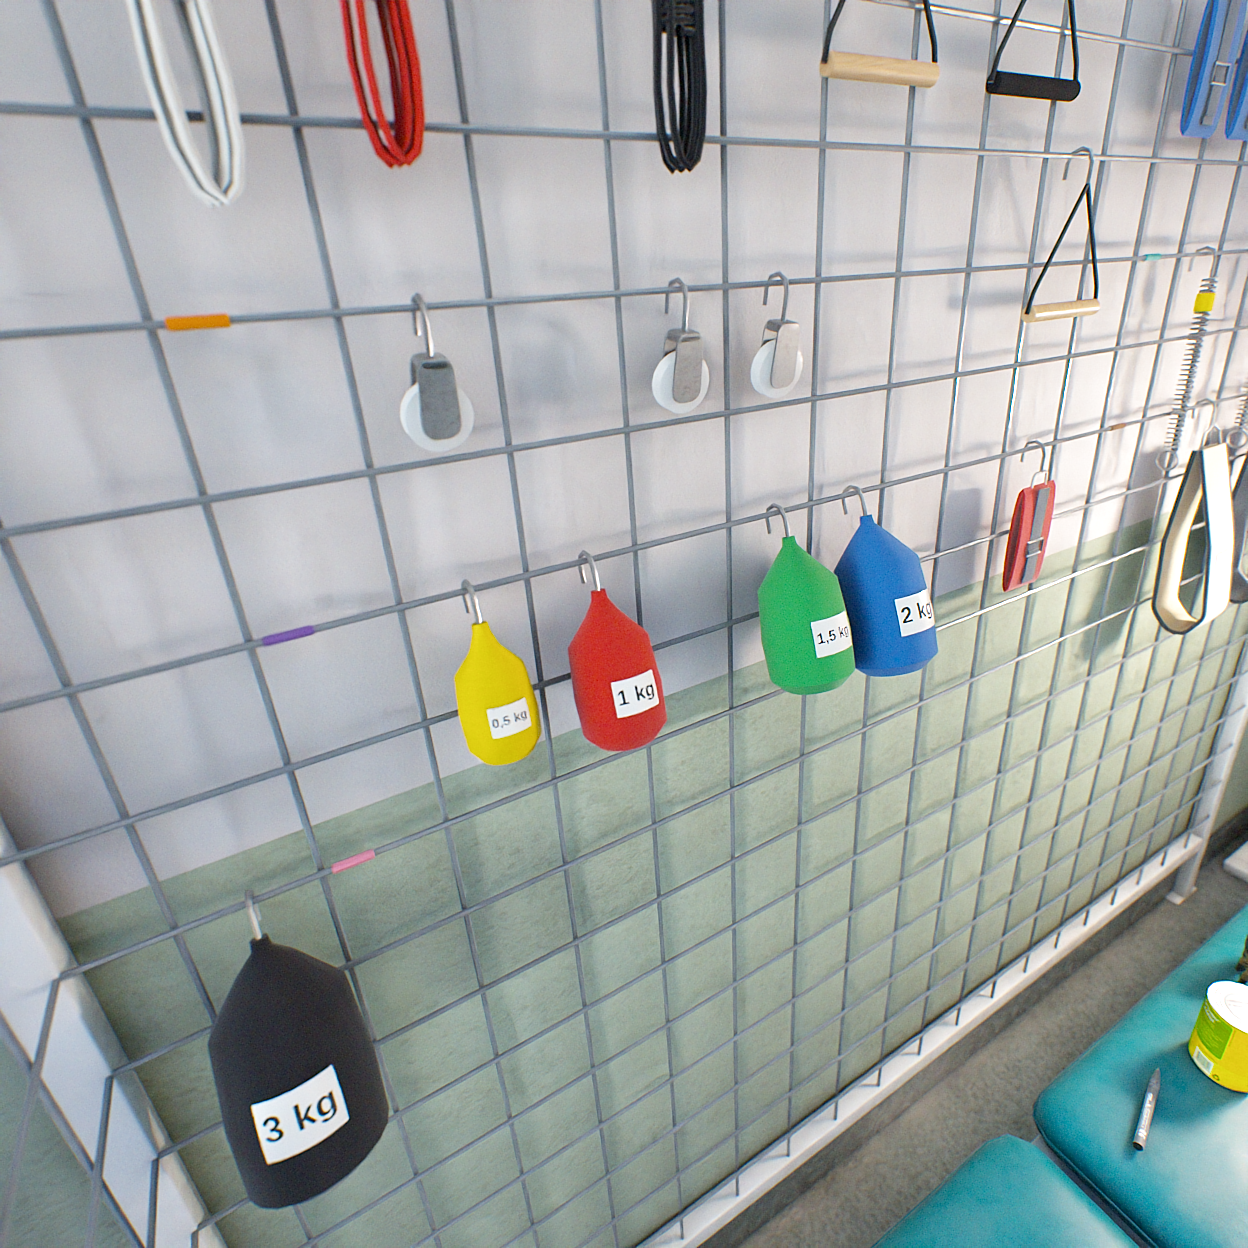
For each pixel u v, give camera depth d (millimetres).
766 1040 1036
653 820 726
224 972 576
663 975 815
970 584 934
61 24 345
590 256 543
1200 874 1820
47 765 468
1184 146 871
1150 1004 1009
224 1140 626
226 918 563
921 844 1085
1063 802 1301
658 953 848
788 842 910
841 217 649
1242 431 1076
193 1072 590
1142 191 858
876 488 729
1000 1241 764
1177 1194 795
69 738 469
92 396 420
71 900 501
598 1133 901
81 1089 508
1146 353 973
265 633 510
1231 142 918
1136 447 979
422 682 584
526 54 478
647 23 511
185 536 466
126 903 520
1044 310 757
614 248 517
